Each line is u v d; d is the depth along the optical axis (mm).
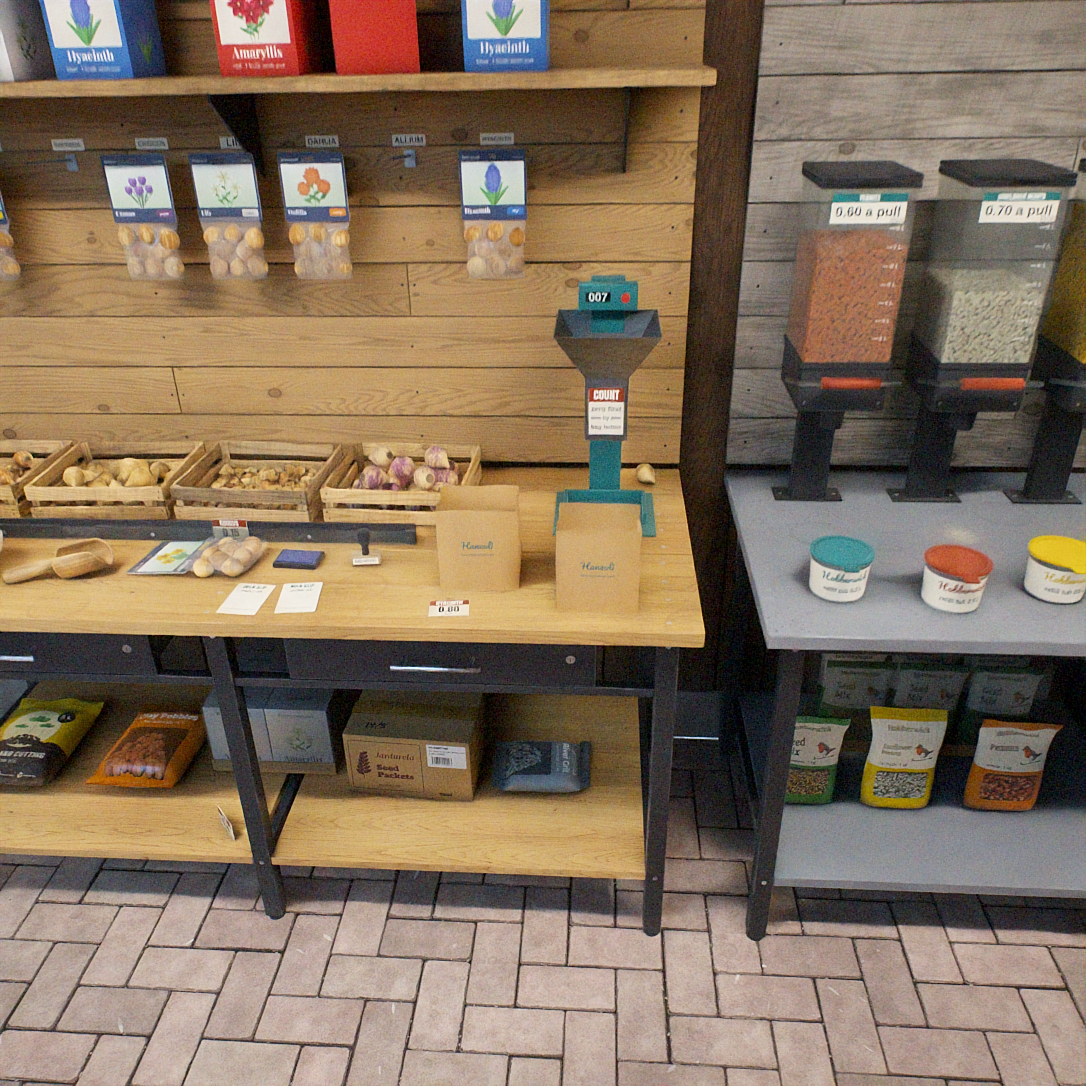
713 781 2527
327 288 2123
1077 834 2073
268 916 2165
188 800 2219
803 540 1956
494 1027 1912
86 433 2337
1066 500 2085
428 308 2128
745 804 2450
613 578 1692
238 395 2260
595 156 1953
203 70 1925
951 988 1969
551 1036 1893
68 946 2104
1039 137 1884
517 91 1905
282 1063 1853
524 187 1894
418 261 2080
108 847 2094
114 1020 1942
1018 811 2137
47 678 1872
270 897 2120
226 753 2286
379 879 2256
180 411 2291
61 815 2184
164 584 1847
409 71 1706
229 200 1946
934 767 2098
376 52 1681
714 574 2429
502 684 1804
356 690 2474
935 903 2165
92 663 1843
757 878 1988
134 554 1958
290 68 1711
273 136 1978
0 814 2190
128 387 2270
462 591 1802
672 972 2016
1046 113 1859
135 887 2246
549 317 2119
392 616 1729
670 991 1976
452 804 2191
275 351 2201
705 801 2463
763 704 2494
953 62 1827
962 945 2062
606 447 2079
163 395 2273
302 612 1747
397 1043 1886
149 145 2002
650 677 2494
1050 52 1808
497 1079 1816
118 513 2084
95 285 2157
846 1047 1860
